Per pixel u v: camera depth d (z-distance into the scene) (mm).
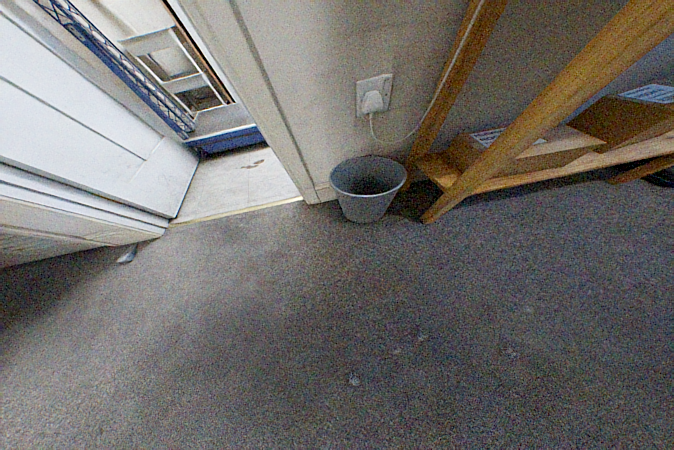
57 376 530
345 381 421
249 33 262
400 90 385
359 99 380
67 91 630
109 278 721
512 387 373
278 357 470
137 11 1203
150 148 878
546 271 489
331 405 400
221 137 1057
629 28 152
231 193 929
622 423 325
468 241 574
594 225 541
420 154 527
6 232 600
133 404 460
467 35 251
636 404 335
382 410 383
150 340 549
